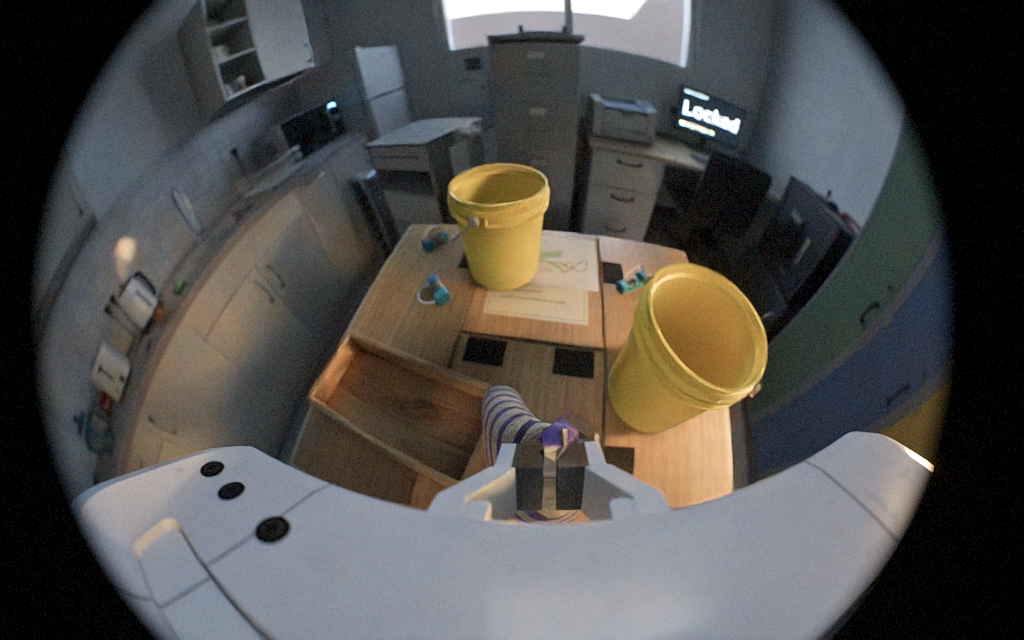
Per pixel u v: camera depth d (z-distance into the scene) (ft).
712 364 0.984
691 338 1.115
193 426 1.708
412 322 1.668
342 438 1.234
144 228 1.394
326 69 3.146
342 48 3.835
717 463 0.942
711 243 5.621
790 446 1.739
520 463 0.235
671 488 0.935
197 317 1.896
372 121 4.237
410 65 4.426
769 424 2.304
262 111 2.979
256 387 2.894
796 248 2.116
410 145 3.040
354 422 1.255
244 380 2.676
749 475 2.407
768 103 2.437
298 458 1.150
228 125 2.377
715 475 0.908
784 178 2.809
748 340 0.746
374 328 1.667
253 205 2.788
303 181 3.289
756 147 3.475
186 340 1.733
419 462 1.123
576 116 3.534
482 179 1.581
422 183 4.089
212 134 2.128
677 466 0.993
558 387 1.336
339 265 4.624
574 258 1.893
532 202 1.264
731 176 2.764
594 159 3.961
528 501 0.228
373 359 1.486
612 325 1.525
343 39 3.608
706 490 0.876
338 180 4.077
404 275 1.940
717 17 1.594
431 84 4.857
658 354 0.752
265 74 2.085
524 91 3.368
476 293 1.767
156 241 1.701
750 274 3.286
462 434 1.199
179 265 2.276
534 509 0.228
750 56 1.902
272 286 3.135
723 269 5.044
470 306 1.707
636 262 1.829
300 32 2.142
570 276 1.788
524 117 3.761
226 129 2.377
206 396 1.995
